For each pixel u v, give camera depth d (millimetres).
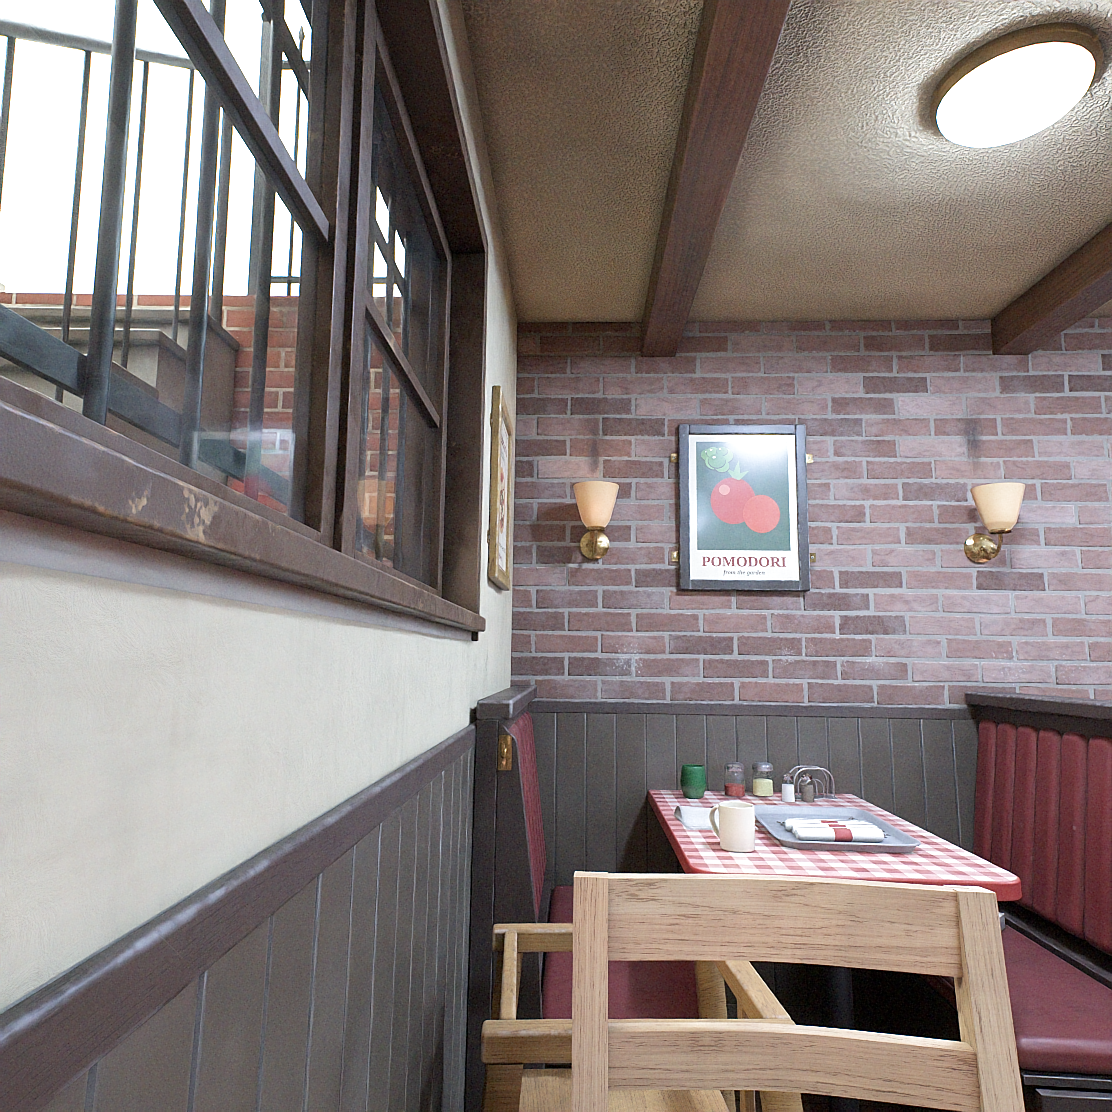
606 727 2547
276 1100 556
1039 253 2280
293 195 809
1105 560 2582
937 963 754
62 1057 320
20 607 311
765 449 2646
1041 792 2116
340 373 917
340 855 685
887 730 2523
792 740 2526
